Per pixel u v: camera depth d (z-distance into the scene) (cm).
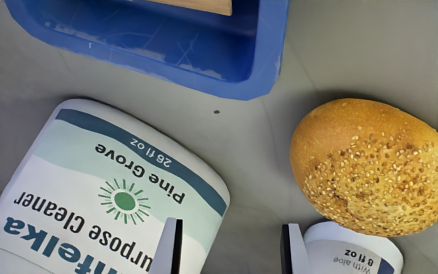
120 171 38.5
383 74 32.3
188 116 39.2
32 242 35.3
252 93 31.4
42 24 32.9
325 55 32.7
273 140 38.2
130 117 40.4
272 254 46.5
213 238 40.9
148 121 40.7
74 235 36.1
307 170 34.2
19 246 35.1
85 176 37.8
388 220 33.6
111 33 32.7
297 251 23.6
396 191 32.3
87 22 33.0
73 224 36.3
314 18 31.3
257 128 38.0
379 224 34.1
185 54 32.2
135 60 32.4
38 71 40.8
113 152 38.9
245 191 42.4
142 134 40.0
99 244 36.4
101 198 37.5
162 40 32.5
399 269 41.0
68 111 39.9
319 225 41.5
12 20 38.3
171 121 40.0
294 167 35.3
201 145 40.6
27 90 42.5
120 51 32.3
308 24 31.7
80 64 39.0
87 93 40.7
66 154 38.2
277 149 38.7
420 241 40.3
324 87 34.2
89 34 32.8
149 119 40.5
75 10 33.3
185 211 39.3
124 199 37.9
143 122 40.6
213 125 39.0
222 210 41.3
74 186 37.3
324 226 41.2
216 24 32.7
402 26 30.0
